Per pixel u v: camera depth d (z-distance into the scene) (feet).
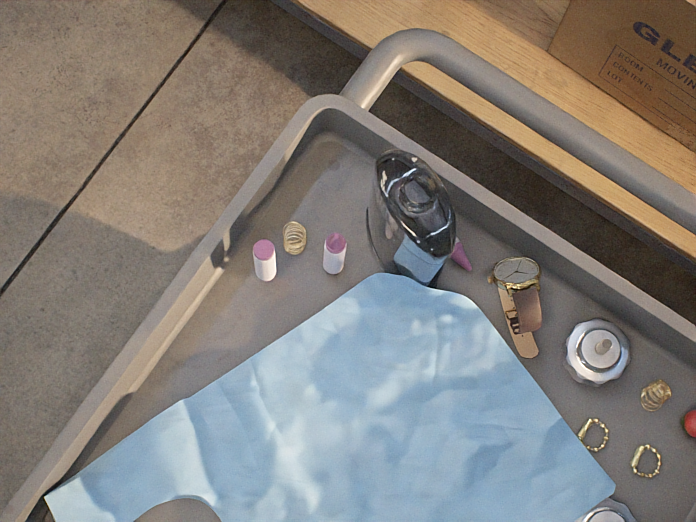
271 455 3.415
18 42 6.490
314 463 3.452
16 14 6.525
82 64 6.472
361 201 3.647
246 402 3.456
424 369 3.496
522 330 3.413
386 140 3.488
